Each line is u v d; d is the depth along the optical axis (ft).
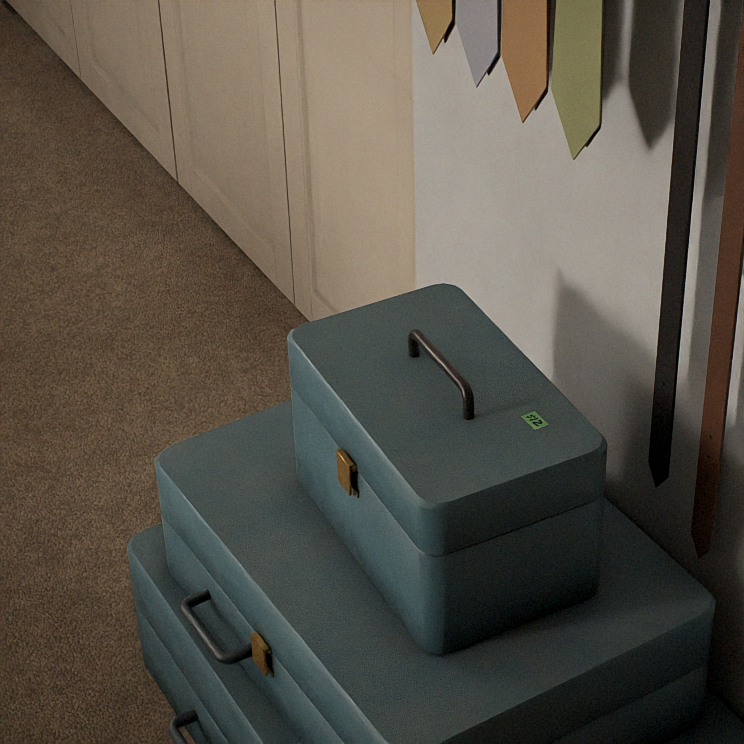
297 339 6.503
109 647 7.946
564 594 6.270
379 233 8.570
